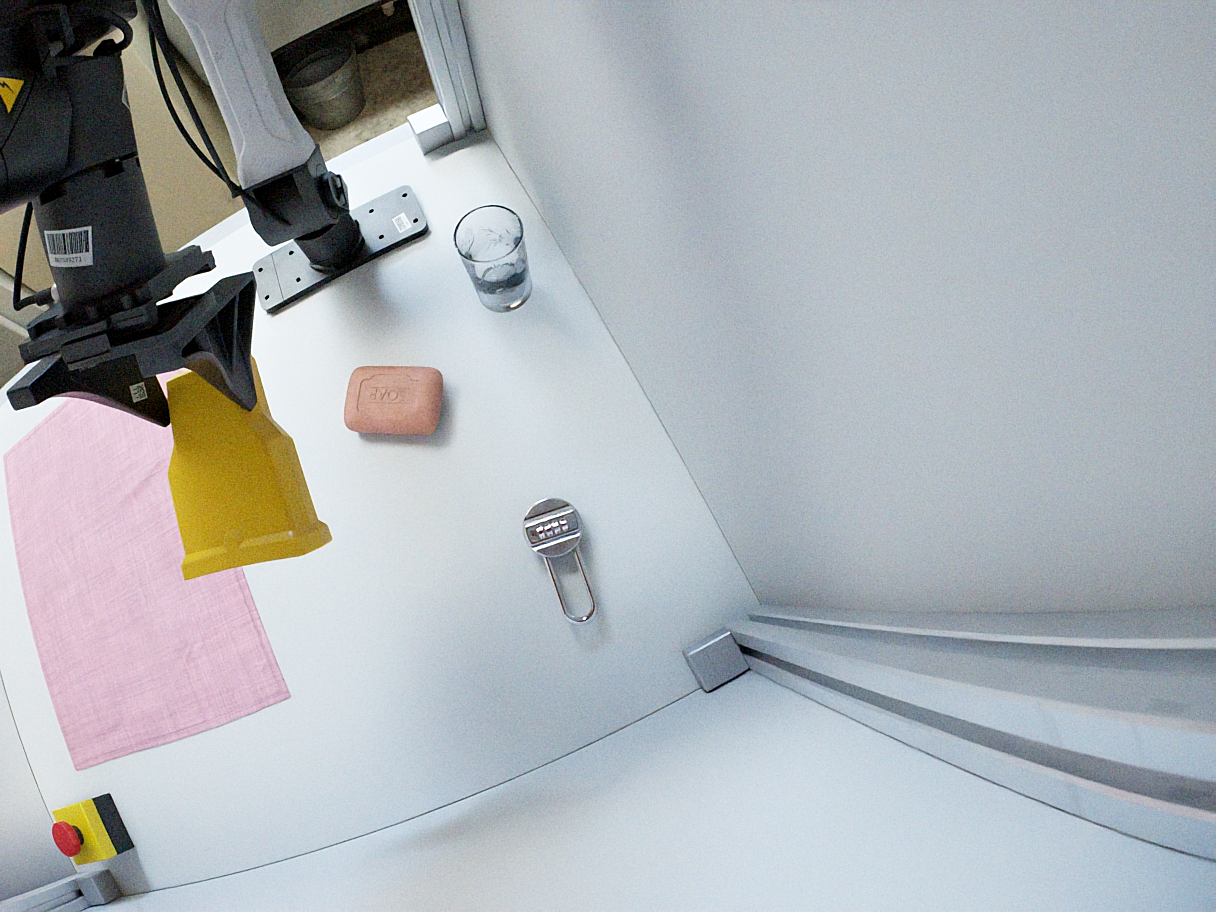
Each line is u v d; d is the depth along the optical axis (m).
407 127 0.635
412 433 0.521
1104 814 0.086
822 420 0.246
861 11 0.111
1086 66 0.068
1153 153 0.064
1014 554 0.154
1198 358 0.073
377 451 0.535
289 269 0.574
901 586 0.237
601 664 0.486
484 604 0.500
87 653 0.483
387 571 0.508
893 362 0.178
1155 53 0.052
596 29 0.248
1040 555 0.142
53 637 0.486
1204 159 0.054
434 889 0.268
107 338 0.188
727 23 0.161
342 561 0.510
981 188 0.110
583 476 0.526
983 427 0.148
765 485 0.354
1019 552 0.151
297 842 0.443
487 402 0.544
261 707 0.475
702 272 0.292
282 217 0.452
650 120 0.254
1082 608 0.129
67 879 0.374
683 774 0.300
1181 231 0.066
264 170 0.421
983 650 0.164
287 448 0.322
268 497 0.306
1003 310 0.122
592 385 0.546
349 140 1.707
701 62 0.189
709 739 0.338
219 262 0.593
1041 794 0.112
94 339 0.186
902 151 0.128
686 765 0.312
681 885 0.181
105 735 0.461
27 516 0.521
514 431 0.537
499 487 0.525
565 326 0.561
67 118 0.143
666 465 0.527
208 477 0.306
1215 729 0.053
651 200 0.305
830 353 0.214
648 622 0.495
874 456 0.217
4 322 1.120
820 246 0.186
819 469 0.271
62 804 0.435
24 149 0.123
